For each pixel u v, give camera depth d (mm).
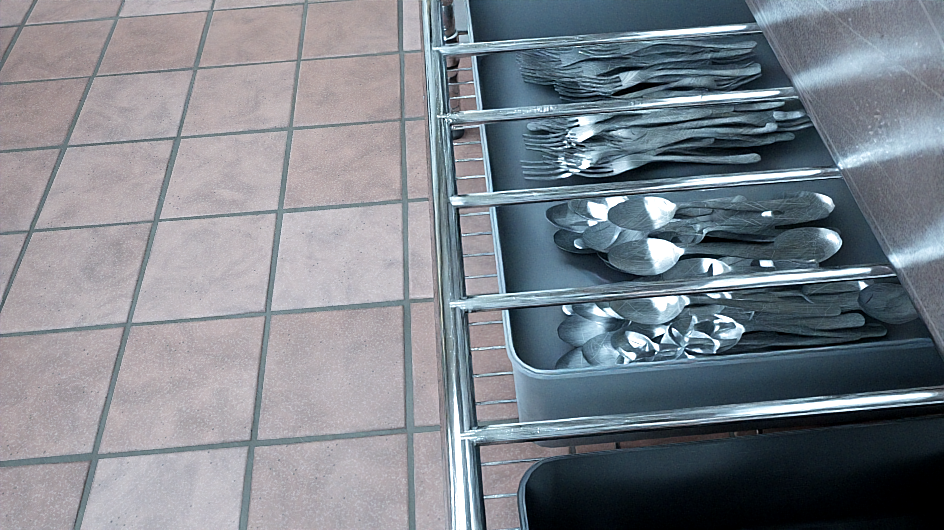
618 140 718
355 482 708
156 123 1051
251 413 757
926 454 449
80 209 950
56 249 907
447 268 134
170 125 1047
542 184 720
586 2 819
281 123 1041
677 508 472
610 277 647
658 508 469
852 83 133
